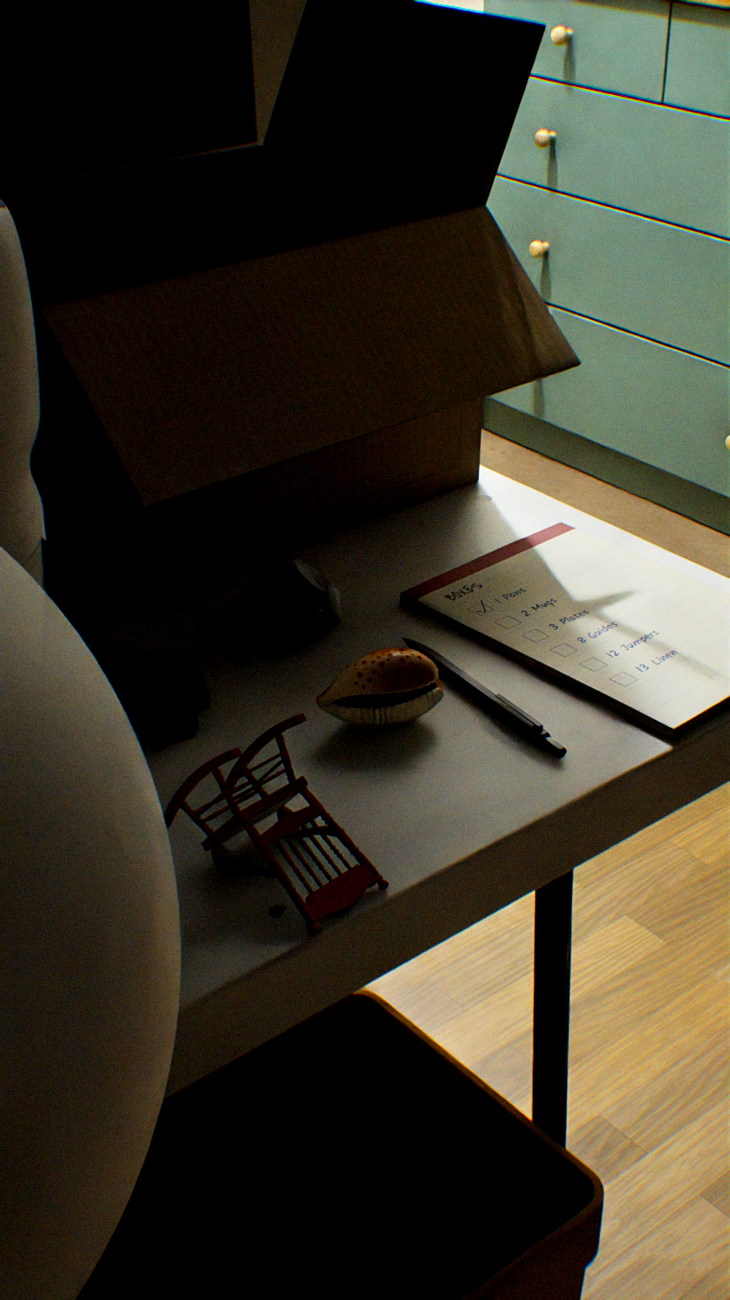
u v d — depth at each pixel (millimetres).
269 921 736
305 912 728
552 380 2953
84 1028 144
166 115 1162
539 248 2836
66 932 142
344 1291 1329
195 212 1207
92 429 920
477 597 991
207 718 884
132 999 152
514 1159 1104
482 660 941
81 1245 152
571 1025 1737
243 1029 717
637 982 1797
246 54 1190
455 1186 1173
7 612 155
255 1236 1224
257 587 942
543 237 2858
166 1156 1125
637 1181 1553
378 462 1082
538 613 974
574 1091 1654
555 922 1044
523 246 2903
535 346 1029
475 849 784
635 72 2588
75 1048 143
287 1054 1172
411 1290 1268
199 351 906
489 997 1774
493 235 1052
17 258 485
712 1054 1702
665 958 1832
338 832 760
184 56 1156
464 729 877
